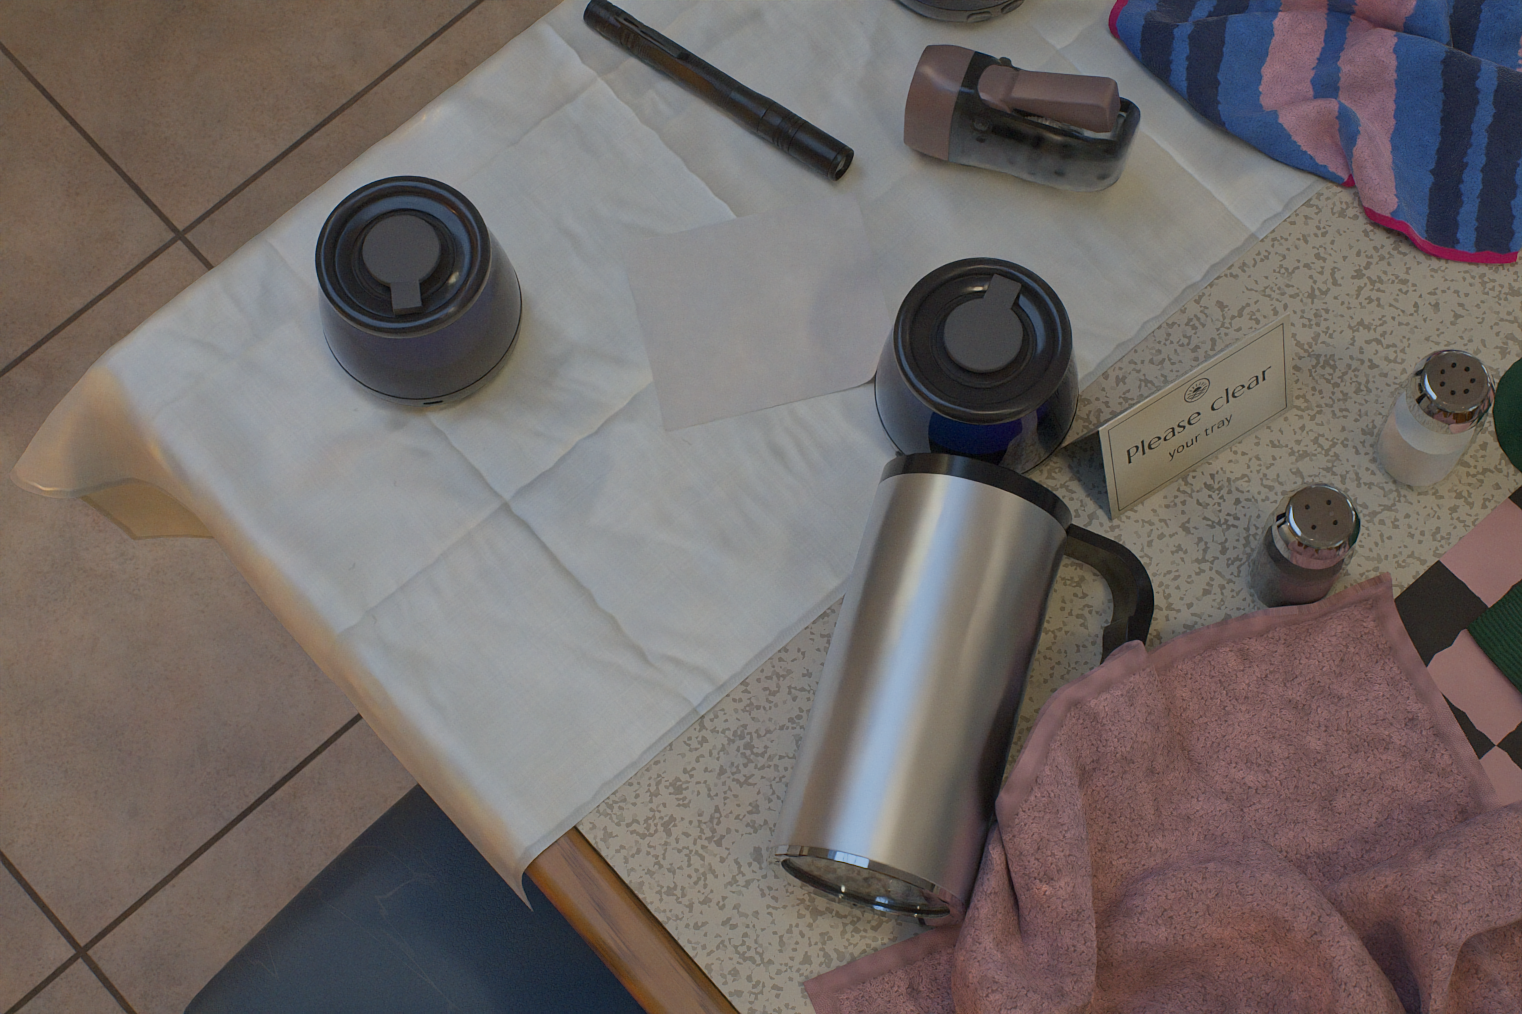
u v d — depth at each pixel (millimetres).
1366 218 1241
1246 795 1139
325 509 1204
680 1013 1118
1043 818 1075
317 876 1432
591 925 1133
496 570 1191
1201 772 1144
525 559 1192
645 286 1238
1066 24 1281
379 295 1161
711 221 1250
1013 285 1145
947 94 1200
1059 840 1074
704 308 1233
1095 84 1175
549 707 1167
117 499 1412
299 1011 1391
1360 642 1161
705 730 1162
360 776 1933
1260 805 1137
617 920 1133
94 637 1977
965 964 1066
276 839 1918
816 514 1196
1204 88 1249
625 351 1227
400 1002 1390
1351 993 1054
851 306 1231
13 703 1960
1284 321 1153
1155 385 1214
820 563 1187
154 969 1887
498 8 2158
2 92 2143
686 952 1132
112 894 1907
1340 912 1088
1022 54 1276
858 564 1126
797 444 1208
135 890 1908
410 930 1404
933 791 1066
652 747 1159
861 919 1131
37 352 2061
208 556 1997
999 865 1081
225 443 1216
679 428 1212
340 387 1225
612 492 1202
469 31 2151
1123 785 1111
